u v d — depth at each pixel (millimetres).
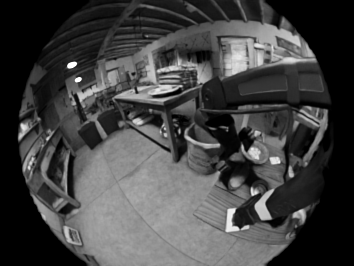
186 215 615
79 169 1055
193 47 2750
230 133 194
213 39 2141
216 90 152
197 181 871
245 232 149
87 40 1046
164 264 229
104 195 761
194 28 2173
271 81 61
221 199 288
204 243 382
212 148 649
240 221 136
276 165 314
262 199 109
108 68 4484
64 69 1460
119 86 8651
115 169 1076
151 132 1301
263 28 724
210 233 447
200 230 487
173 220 589
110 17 650
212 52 2392
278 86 55
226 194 299
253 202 135
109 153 1341
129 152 1320
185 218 594
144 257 274
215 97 162
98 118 1542
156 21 1527
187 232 488
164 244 405
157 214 639
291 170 242
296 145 358
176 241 427
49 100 642
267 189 235
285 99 51
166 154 1219
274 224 106
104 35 1365
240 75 98
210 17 1385
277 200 65
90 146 1431
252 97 95
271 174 292
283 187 73
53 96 713
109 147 1468
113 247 286
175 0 618
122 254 248
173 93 732
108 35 1257
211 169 839
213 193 315
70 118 1220
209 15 1273
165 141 1112
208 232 458
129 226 522
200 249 340
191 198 739
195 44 2616
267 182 272
